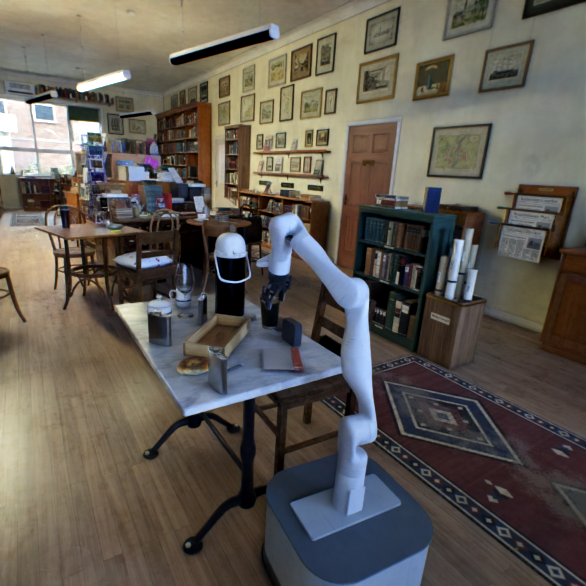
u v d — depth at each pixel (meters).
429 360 3.110
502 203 3.993
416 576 1.200
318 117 6.260
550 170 3.589
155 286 3.904
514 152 3.834
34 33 7.264
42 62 9.352
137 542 1.468
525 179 3.779
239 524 1.568
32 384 2.473
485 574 1.413
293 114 6.808
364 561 1.116
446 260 2.930
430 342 3.081
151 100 12.293
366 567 1.098
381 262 3.444
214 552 1.446
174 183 5.433
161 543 1.469
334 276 1.176
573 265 3.110
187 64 8.838
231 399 1.135
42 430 2.054
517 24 3.676
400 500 1.338
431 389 2.665
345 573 1.079
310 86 6.331
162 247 4.724
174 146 11.139
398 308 3.335
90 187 5.160
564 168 3.493
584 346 3.111
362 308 1.218
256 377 1.246
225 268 1.647
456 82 4.249
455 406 2.474
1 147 10.765
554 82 3.480
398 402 2.490
